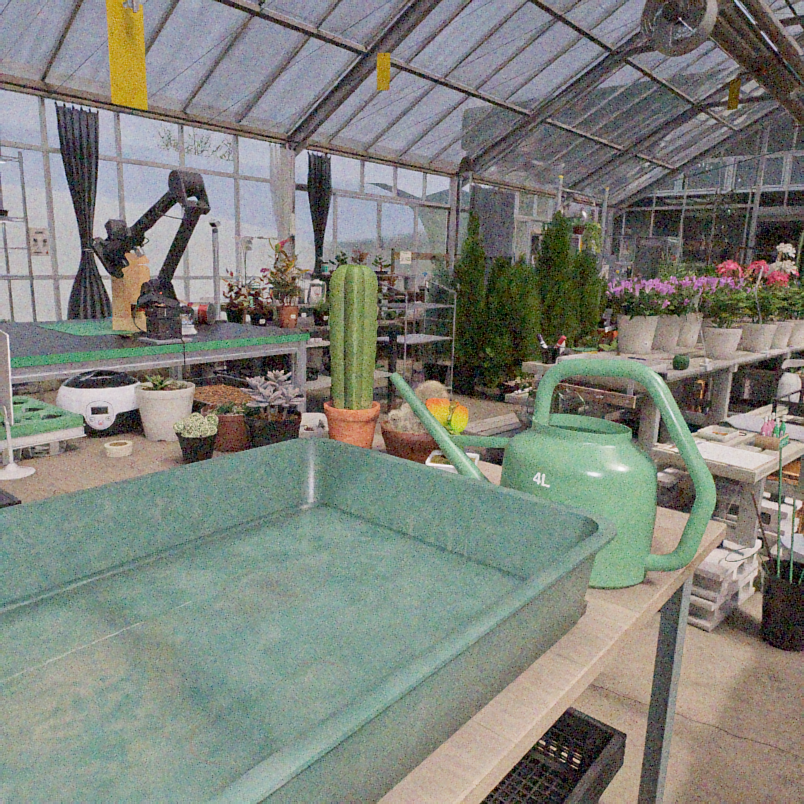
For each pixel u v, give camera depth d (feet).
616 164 34.452
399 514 2.866
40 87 16.209
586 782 3.256
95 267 17.440
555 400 8.679
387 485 2.905
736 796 4.660
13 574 2.204
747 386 17.900
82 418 4.048
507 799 3.555
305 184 23.242
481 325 18.606
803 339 12.342
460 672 1.628
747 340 10.142
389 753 1.459
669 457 7.083
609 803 4.567
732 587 7.010
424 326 18.092
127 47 5.601
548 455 2.536
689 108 31.729
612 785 4.727
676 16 13.654
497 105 24.986
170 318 7.203
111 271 7.678
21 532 2.217
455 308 17.333
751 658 6.337
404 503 2.845
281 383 4.026
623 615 2.340
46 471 3.702
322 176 22.726
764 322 10.655
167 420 4.325
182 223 6.585
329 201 23.322
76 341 7.028
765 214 37.127
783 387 9.679
